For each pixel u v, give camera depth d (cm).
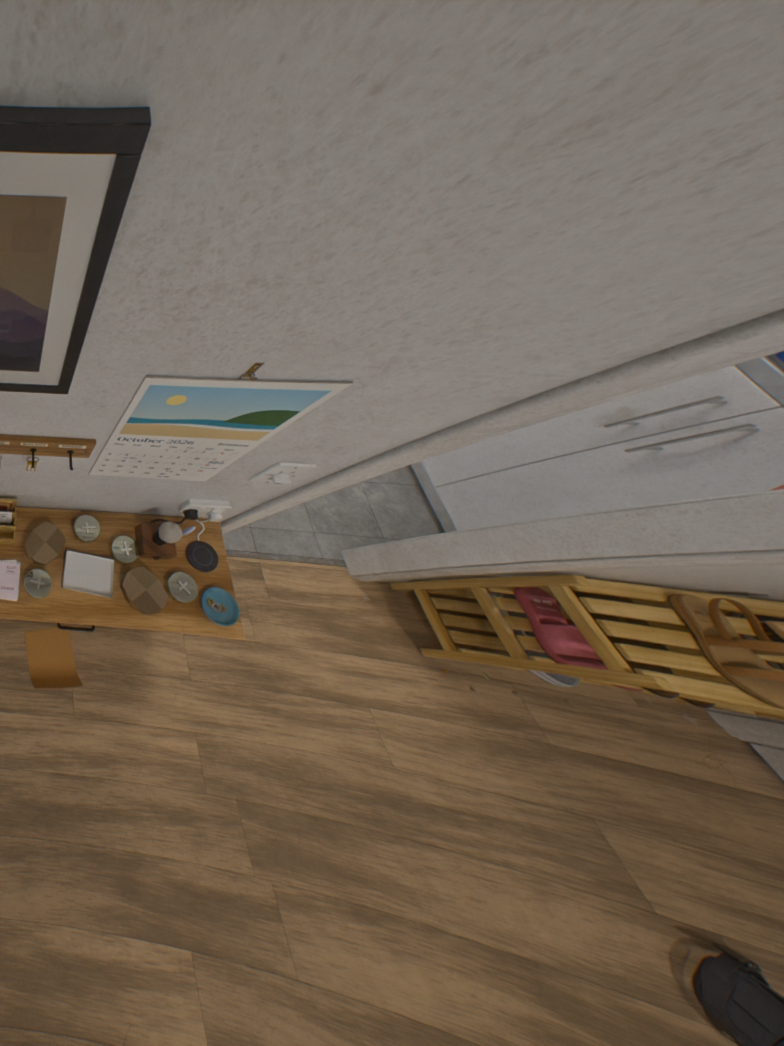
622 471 164.2
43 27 29.4
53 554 122.6
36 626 192.2
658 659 146.2
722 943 165.6
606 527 135.0
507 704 185.8
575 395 62.4
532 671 177.3
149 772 171.0
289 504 110.8
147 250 43.5
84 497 122.7
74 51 30.3
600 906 165.8
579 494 171.7
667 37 32.4
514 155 37.0
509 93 33.6
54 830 163.9
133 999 150.4
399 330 53.6
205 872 161.0
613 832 173.1
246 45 30.2
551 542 143.7
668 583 154.7
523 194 39.7
